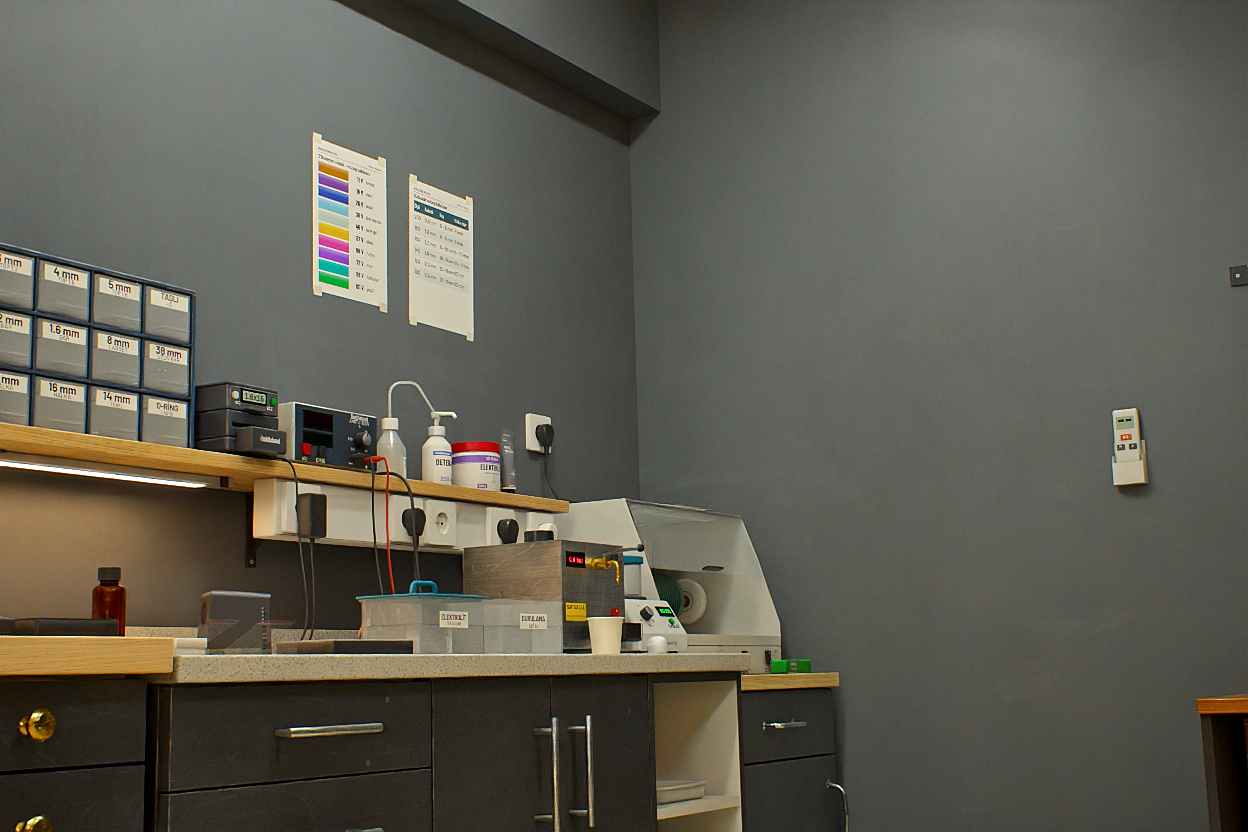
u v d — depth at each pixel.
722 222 3.845
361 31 3.172
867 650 3.504
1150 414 3.240
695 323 3.850
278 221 2.908
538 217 3.634
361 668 2.077
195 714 1.860
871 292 3.610
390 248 3.172
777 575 3.645
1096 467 3.286
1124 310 3.296
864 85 3.687
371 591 3.009
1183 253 3.246
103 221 2.565
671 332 3.883
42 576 2.390
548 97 3.726
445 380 3.274
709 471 3.776
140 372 2.407
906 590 3.473
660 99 3.988
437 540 2.881
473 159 3.445
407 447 3.147
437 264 3.294
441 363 3.269
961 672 3.383
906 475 3.508
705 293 3.845
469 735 2.286
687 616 3.577
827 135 3.722
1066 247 3.380
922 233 3.561
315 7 3.062
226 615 2.325
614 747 2.602
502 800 2.334
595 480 3.711
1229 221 3.206
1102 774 3.200
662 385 3.877
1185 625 3.151
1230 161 3.220
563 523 3.302
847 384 3.612
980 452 3.423
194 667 1.838
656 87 3.978
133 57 2.658
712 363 3.810
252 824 1.916
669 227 3.925
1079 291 3.352
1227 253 3.200
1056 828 3.235
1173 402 3.219
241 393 2.516
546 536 2.856
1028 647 3.313
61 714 1.715
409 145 3.261
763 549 3.673
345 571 2.954
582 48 3.698
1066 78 3.428
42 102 2.489
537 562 2.751
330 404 2.971
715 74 3.911
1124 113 3.350
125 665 1.755
